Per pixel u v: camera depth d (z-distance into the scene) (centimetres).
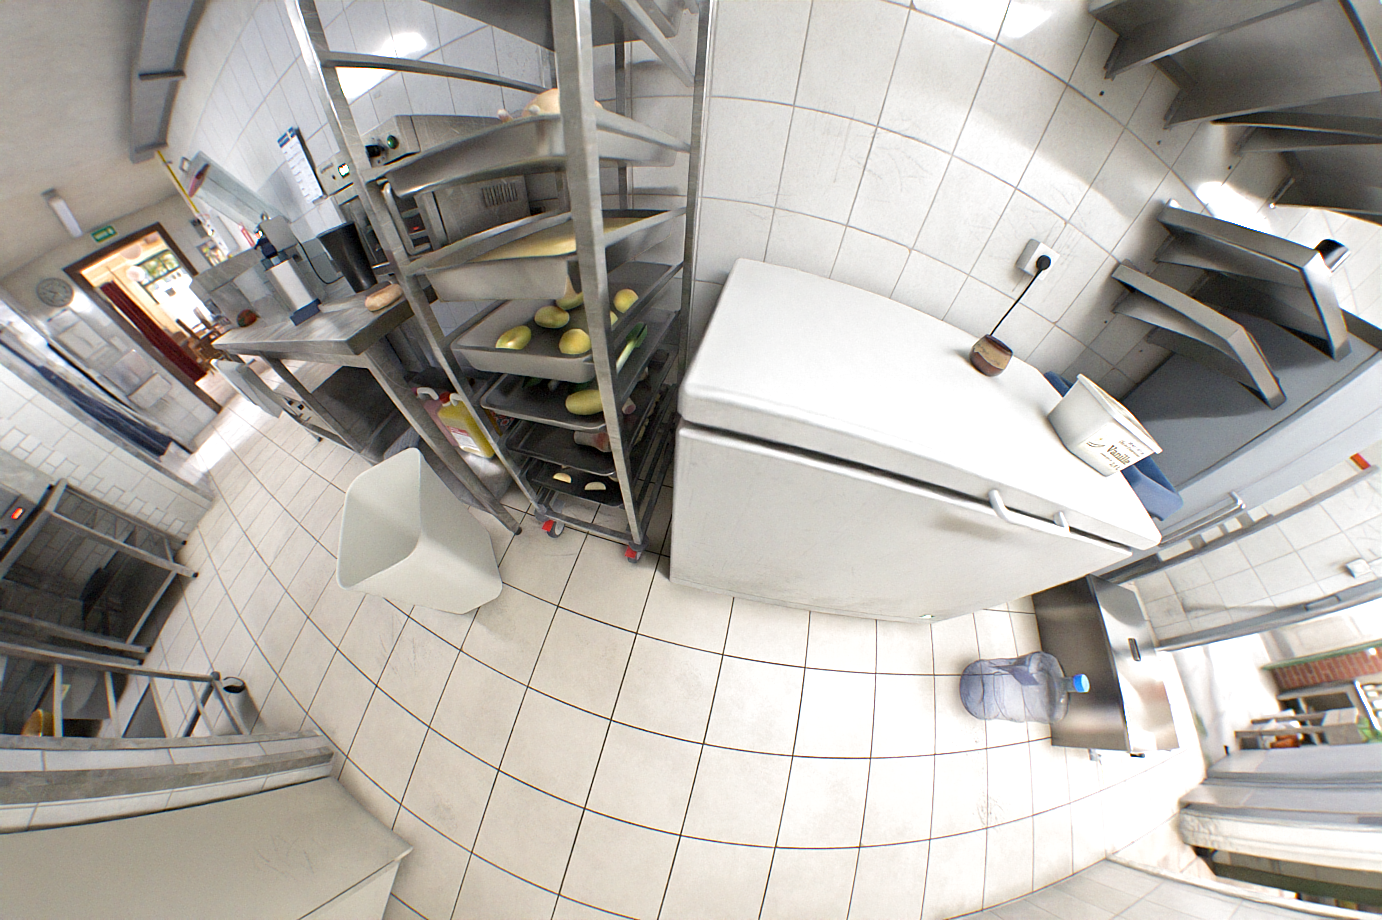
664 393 105.8
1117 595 57.1
